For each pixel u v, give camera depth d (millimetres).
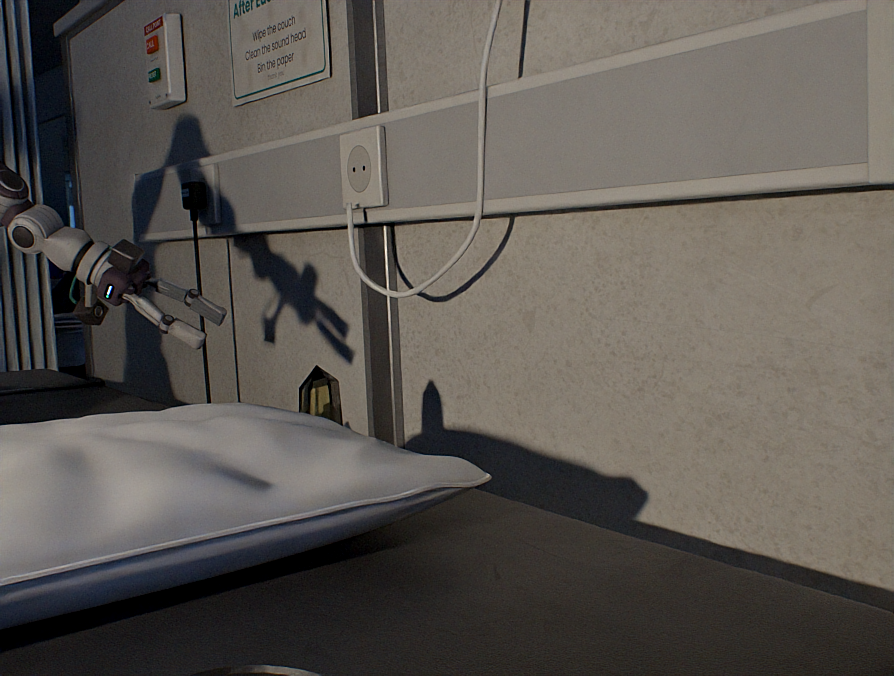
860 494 682
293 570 656
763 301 734
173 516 585
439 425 1100
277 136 1364
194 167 1491
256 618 574
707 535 798
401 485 674
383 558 671
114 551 563
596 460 897
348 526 656
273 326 1428
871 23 591
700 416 793
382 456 693
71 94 2155
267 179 1286
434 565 653
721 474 780
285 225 1258
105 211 2037
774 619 532
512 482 1001
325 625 559
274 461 661
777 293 723
